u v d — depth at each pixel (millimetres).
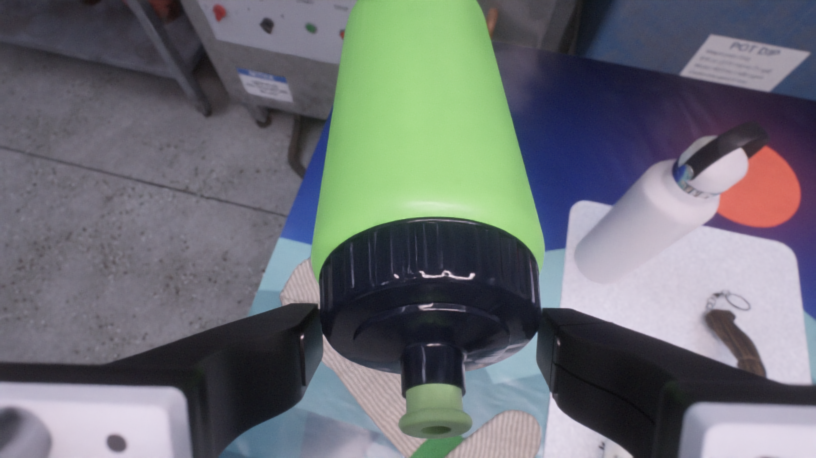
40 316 1313
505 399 527
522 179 129
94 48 1458
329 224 118
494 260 104
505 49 758
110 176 1512
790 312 569
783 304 573
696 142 376
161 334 1294
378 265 103
